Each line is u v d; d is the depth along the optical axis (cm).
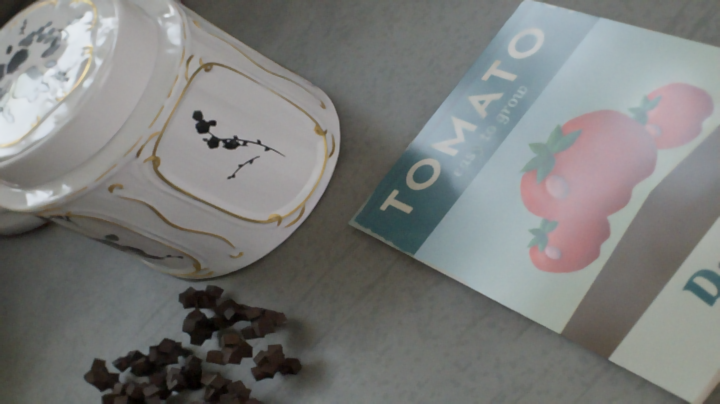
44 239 41.4
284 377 31.6
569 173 28.8
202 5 42.5
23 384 38.1
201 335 33.0
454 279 29.8
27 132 30.1
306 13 38.7
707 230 25.8
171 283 36.2
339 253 32.6
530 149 29.9
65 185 30.7
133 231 32.2
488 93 31.7
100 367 35.0
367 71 35.5
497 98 31.4
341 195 33.6
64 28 31.3
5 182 31.5
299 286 32.9
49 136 29.7
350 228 32.8
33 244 41.6
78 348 37.3
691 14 29.3
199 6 42.6
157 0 32.4
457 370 28.4
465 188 30.6
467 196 30.4
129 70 30.0
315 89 35.6
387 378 29.5
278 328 32.6
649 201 27.1
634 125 28.4
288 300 32.9
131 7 31.3
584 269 27.2
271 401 31.4
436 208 30.8
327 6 38.2
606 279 26.8
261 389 31.9
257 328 31.6
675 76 28.3
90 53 30.1
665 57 28.8
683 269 25.7
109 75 29.6
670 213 26.6
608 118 28.9
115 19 30.5
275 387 31.6
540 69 31.0
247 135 32.0
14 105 30.8
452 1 34.8
